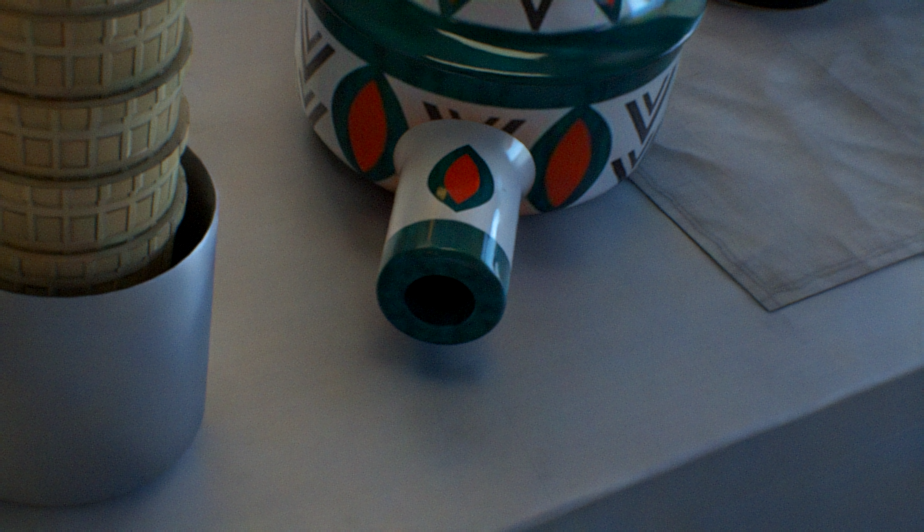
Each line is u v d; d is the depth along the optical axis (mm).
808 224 565
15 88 360
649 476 474
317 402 475
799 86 626
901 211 578
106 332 396
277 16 615
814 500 602
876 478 620
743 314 528
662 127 595
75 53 353
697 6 534
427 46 498
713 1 663
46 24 346
